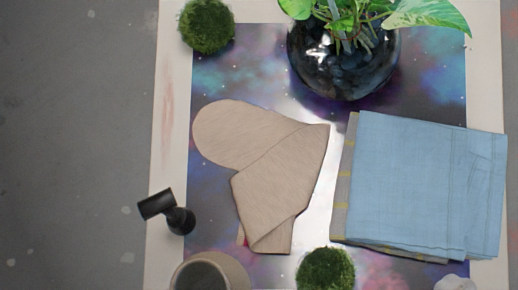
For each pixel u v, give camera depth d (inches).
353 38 51.62
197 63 54.54
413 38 54.87
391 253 51.68
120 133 88.59
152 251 52.12
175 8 55.38
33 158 88.05
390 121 53.03
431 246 51.28
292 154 53.02
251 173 52.80
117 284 85.37
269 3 55.45
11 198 87.19
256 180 52.68
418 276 51.72
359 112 53.85
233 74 54.38
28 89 89.59
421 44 54.78
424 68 54.45
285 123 53.62
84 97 89.40
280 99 54.04
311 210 52.56
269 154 53.13
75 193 87.28
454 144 52.75
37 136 88.53
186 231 51.83
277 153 53.13
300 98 54.05
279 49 54.73
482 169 52.57
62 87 89.63
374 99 54.03
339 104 53.96
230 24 53.91
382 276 51.72
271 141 53.38
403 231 51.46
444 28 55.01
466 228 51.85
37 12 91.36
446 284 50.22
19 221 86.69
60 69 90.04
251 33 54.95
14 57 90.32
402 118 53.17
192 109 53.91
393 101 54.00
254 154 53.21
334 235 51.70
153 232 52.36
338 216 51.88
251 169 52.89
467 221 51.94
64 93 89.49
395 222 51.63
